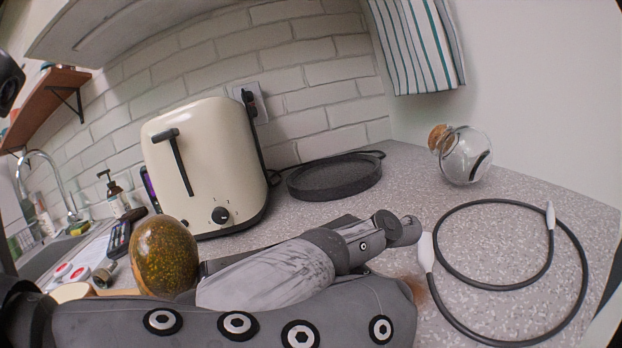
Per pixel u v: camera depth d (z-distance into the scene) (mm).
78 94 388
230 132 252
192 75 483
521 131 195
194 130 224
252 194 275
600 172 65
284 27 494
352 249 67
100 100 427
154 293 117
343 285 51
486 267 106
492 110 243
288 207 315
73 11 128
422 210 211
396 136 598
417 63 311
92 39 246
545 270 66
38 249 274
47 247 303
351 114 584
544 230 97
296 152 584
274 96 538
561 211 98
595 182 74
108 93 430
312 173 402
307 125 571
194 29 448
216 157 237
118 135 471
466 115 307
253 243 235
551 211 98
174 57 458
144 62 439
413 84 352
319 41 519
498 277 92
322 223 247
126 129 474
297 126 568
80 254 247
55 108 356
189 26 442
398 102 529
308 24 502
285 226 260
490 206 167
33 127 302
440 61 257
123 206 445
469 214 172
